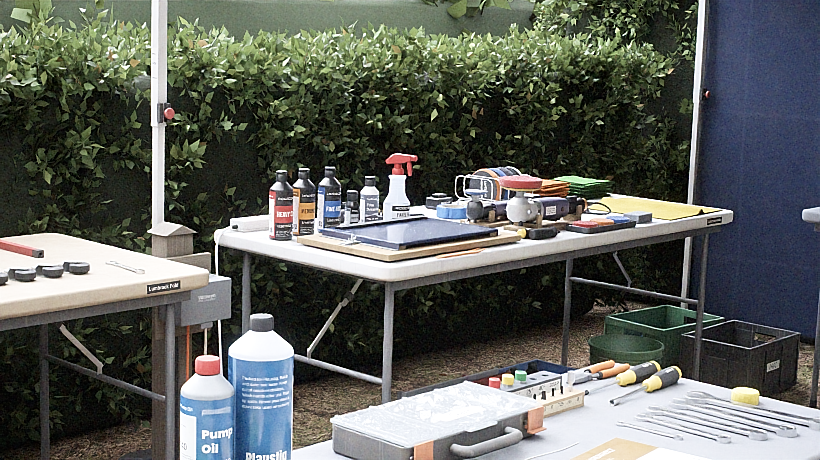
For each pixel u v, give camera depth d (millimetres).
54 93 4005
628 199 4953
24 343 4096
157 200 3871
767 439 2050
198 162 4445
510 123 5706
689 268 6124
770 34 5765
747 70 5854
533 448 1973
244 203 4673
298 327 4947
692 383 2361
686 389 2321
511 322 5902
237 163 4629
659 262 6601
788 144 5754
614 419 2131
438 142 5223
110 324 4316
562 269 5950
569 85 5993
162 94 3829
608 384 2302
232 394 1699
